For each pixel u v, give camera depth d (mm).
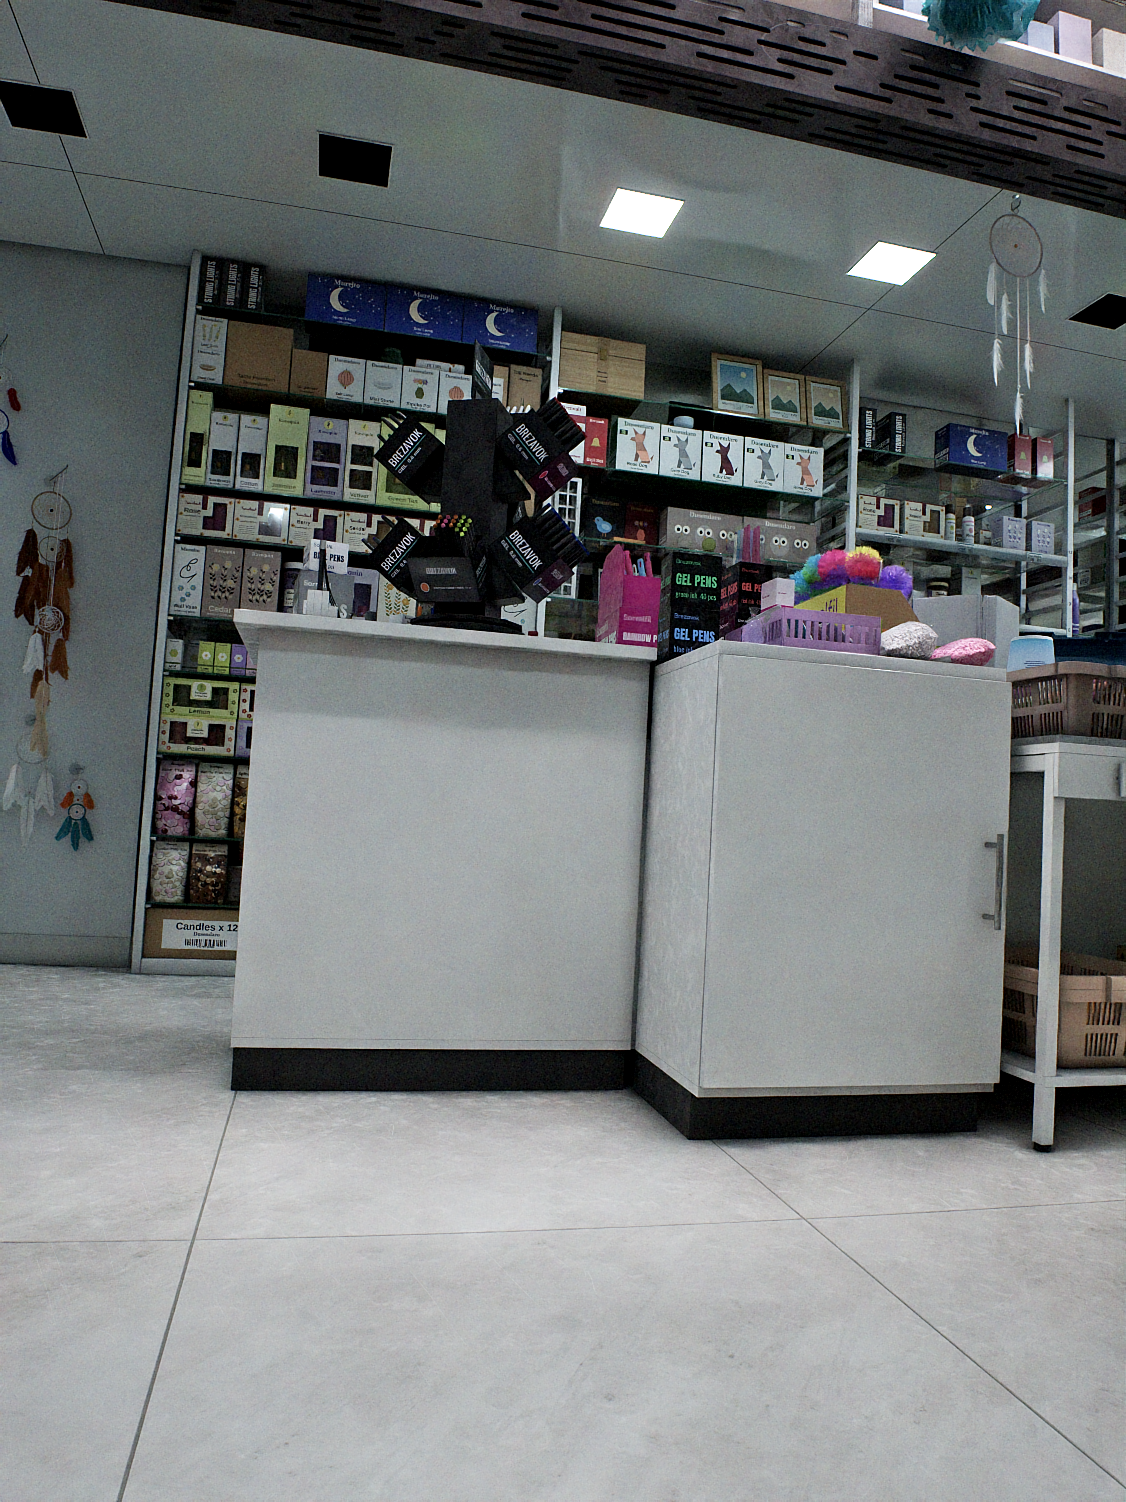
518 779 2012
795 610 1817
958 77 2448
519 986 1992
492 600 2091
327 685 1938
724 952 1706
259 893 1891
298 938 1902
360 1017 1920
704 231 2944
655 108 2426
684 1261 1238
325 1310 1064
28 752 2961
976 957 1813
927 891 1797
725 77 2306
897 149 2517
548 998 2003
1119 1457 858
